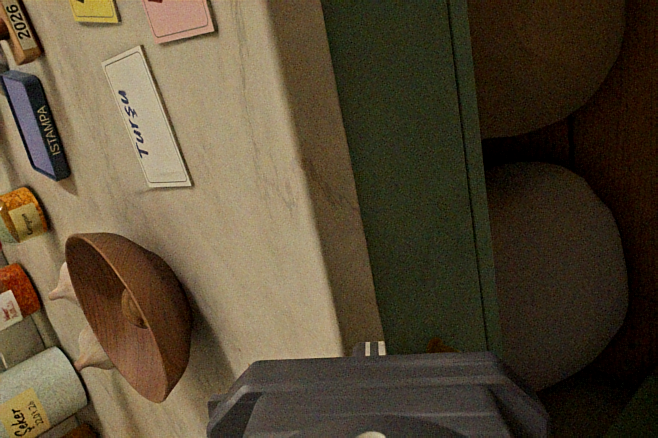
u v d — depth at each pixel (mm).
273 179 302
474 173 435
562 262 803
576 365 861
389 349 395
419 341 416
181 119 346
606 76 818
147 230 450
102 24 370
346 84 334
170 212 407
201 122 331
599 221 840
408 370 215
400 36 358
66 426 996
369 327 334
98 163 468
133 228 469
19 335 924
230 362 434
